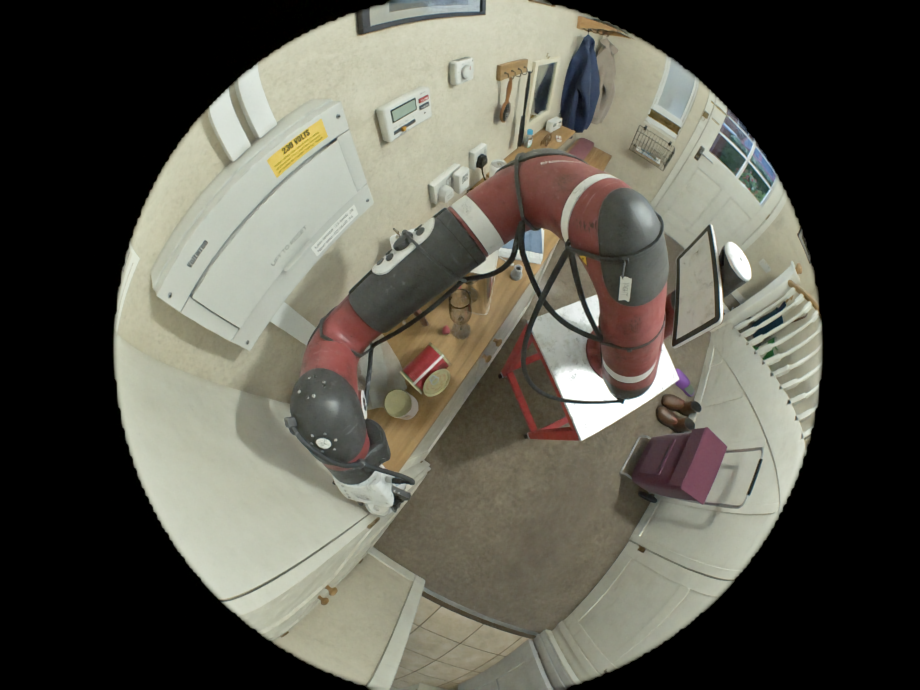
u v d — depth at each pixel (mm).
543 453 1624
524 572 1391
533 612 1281
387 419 807
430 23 296
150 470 115
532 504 1532
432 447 1527
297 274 466
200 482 207
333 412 292
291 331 612
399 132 523
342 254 686
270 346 613
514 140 1091
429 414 813
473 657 1127
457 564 1414
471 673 1038
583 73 893
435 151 726
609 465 1591
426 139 654
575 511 1510
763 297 1166
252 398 593
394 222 801
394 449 782
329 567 401
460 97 616
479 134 842
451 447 1636
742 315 1450
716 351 1676
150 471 114
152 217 153
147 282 206
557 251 2030
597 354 885
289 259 421
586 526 1476
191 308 273
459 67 479
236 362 519
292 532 288
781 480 465
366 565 1204
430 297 390
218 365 465
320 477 525
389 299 368
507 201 322
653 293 269
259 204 323
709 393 1546
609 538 1439
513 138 1069
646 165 1706
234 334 387
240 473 309
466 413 1695
